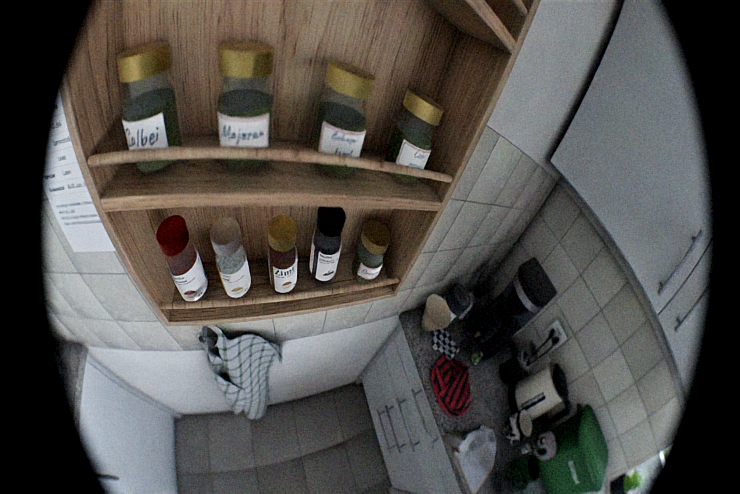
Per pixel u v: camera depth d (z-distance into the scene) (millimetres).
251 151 134
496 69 175
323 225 261
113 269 177
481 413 593
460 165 233
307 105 207
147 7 71
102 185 77
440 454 579
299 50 168
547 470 441
